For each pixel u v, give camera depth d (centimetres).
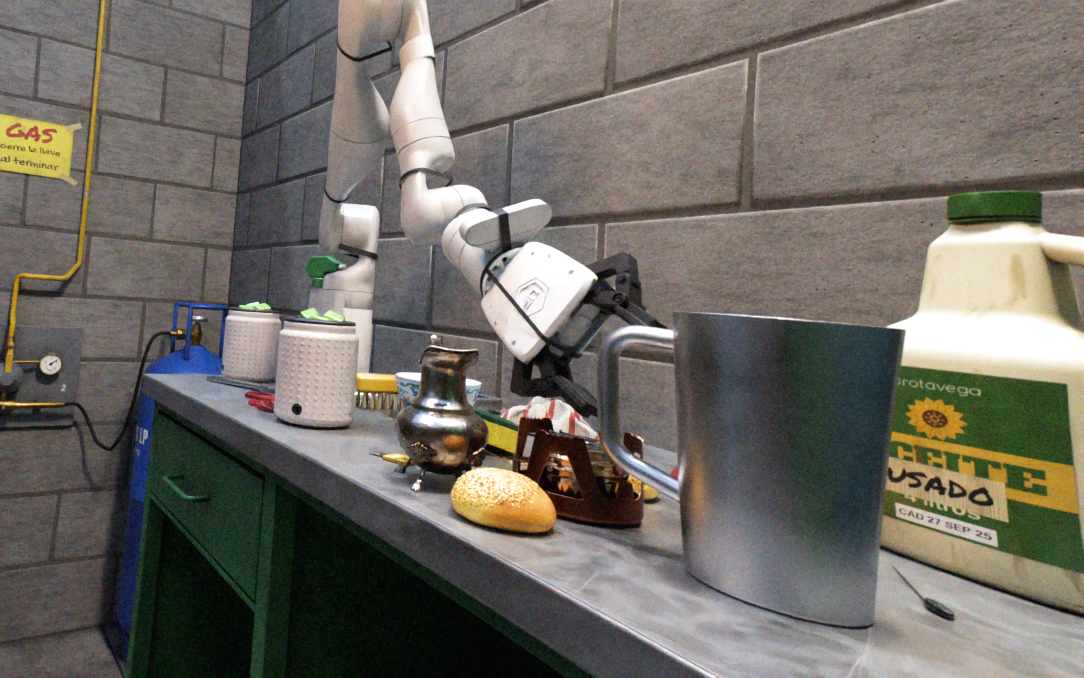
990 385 56.0
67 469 218.3
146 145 233.2
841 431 44.4
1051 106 70.6
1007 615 50.7
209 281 241.1
